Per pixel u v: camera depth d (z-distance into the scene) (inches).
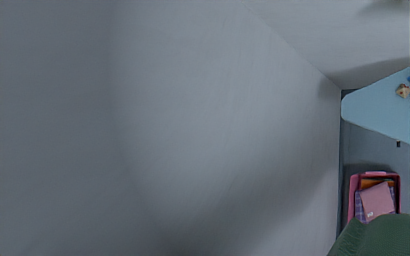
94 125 15.54
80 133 15.35
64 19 15.26
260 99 26.37
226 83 21.24
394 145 64.66
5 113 14.40
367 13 27.64
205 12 19.86
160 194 17.89
